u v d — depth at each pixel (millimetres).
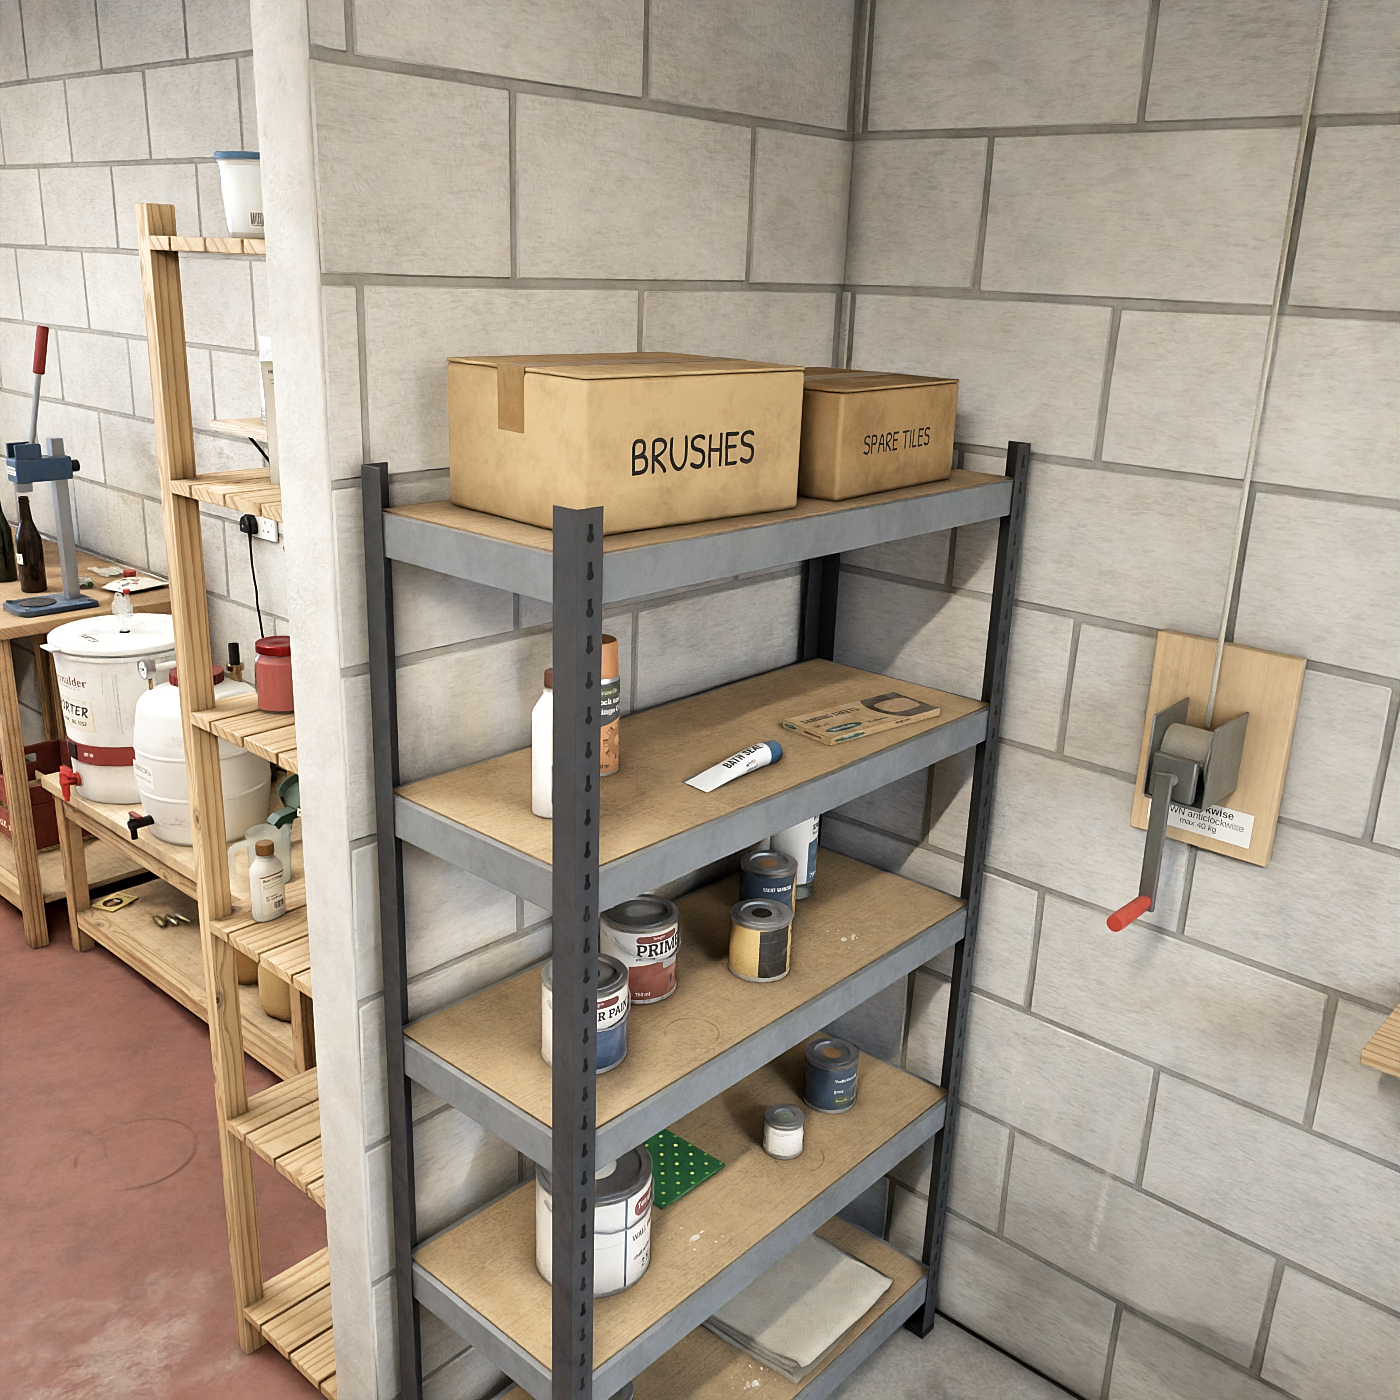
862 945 2031
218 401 3509
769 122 1940
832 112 2032
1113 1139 2157
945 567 2141
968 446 2071
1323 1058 1900
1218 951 1972
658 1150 2111
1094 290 1882
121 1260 2540
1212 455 1821
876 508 1699
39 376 3396
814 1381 2162
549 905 1476
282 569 3473
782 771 1768
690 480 1504
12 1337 2353
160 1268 2524
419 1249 1889
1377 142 1612
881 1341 2305
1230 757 1824
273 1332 2255
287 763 1807
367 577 1571
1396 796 1756
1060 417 1956
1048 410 1966
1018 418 2001
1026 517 2027
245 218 1745
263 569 3536
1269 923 1907
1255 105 1693
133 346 3749
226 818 3110
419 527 1488
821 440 1691
